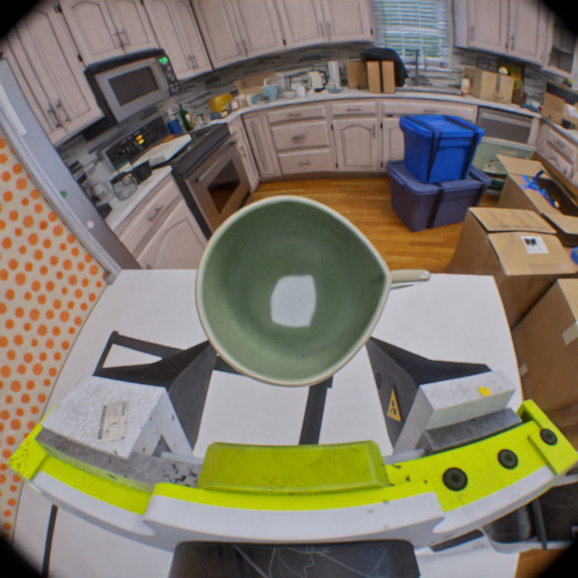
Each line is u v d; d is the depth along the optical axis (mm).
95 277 601
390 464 58
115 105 978
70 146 1037
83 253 554
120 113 1030
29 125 376
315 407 340
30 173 350
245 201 2060
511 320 1065
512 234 886
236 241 134
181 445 74
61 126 726
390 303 422
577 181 956
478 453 50
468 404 59
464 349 336
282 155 2299
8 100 275
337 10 1228
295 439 316
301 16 1324
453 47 1355
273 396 364
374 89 1571
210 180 1576
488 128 1487
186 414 82
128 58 936
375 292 122
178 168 1283
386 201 2074
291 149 2243
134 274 641
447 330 364
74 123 812
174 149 1344
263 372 110
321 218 127
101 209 1013
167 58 1217
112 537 221
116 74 899
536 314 870
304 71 1989
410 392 75
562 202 1100
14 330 351
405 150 1519
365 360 370
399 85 1568
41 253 425
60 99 686
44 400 406
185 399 83
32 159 336
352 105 1743
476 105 1390
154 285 587
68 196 582
